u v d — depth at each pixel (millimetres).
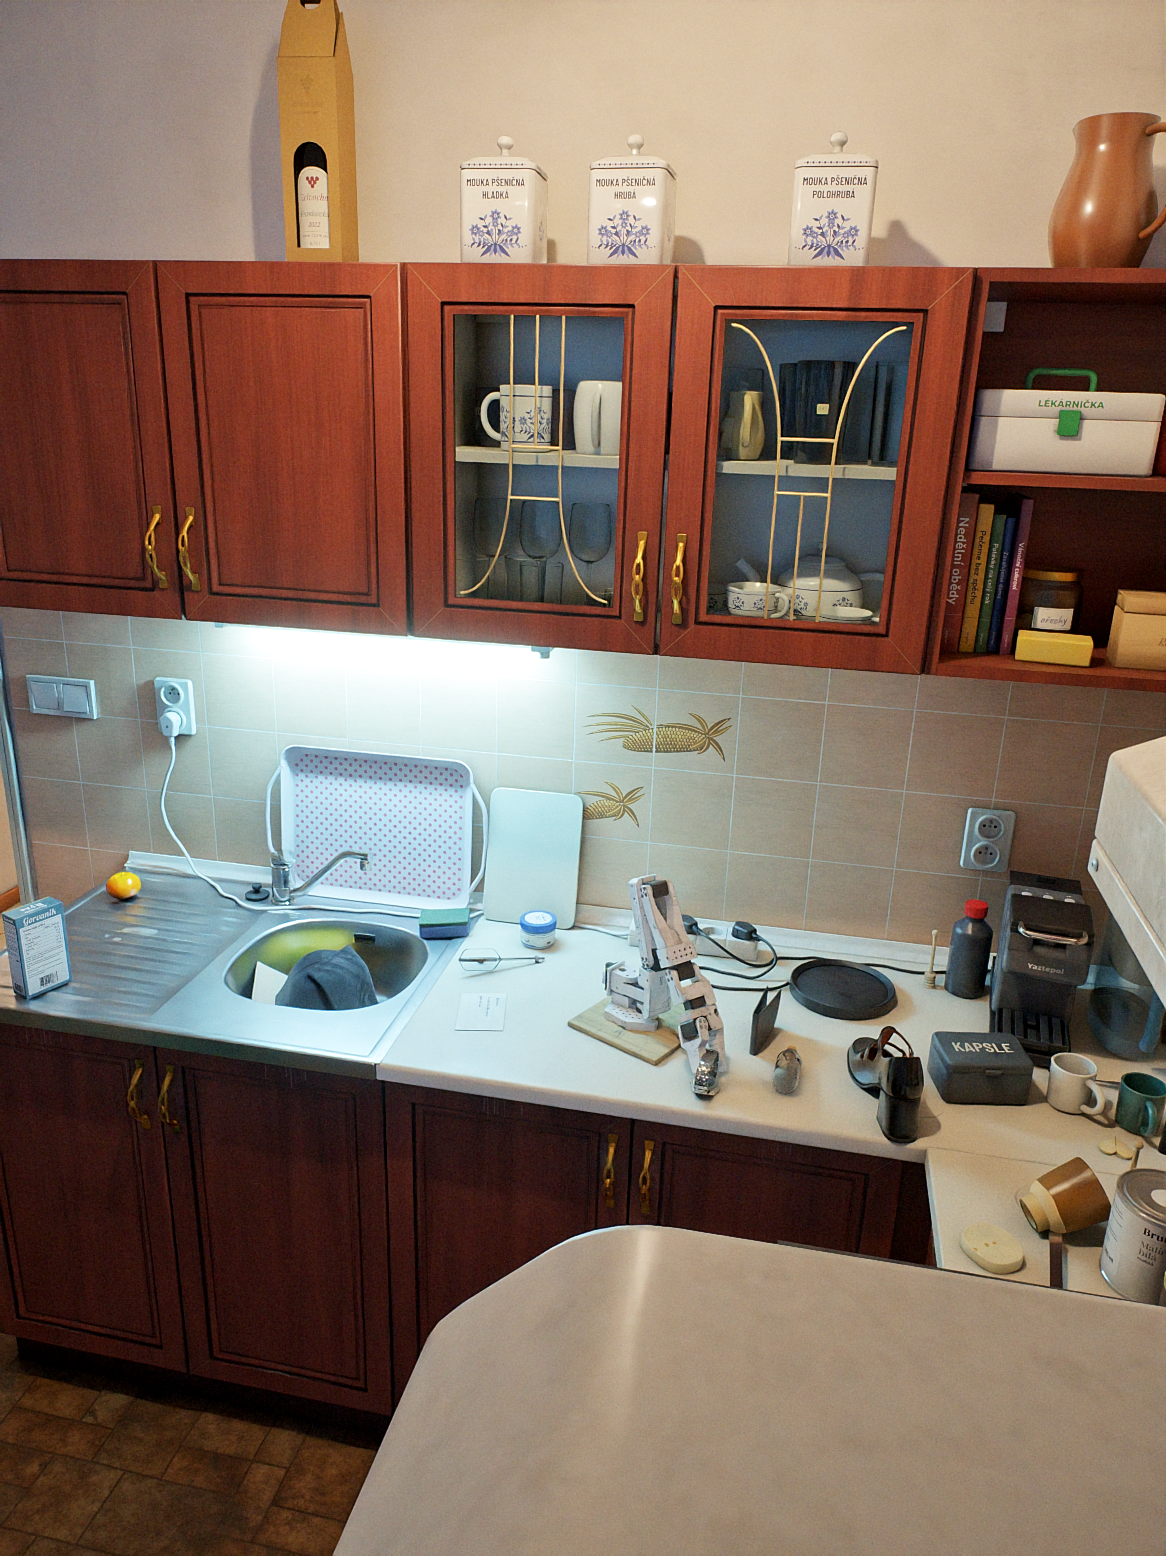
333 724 2216
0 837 4041
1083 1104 1639
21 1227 2038
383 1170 1816
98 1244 2010
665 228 1606
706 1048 1695
